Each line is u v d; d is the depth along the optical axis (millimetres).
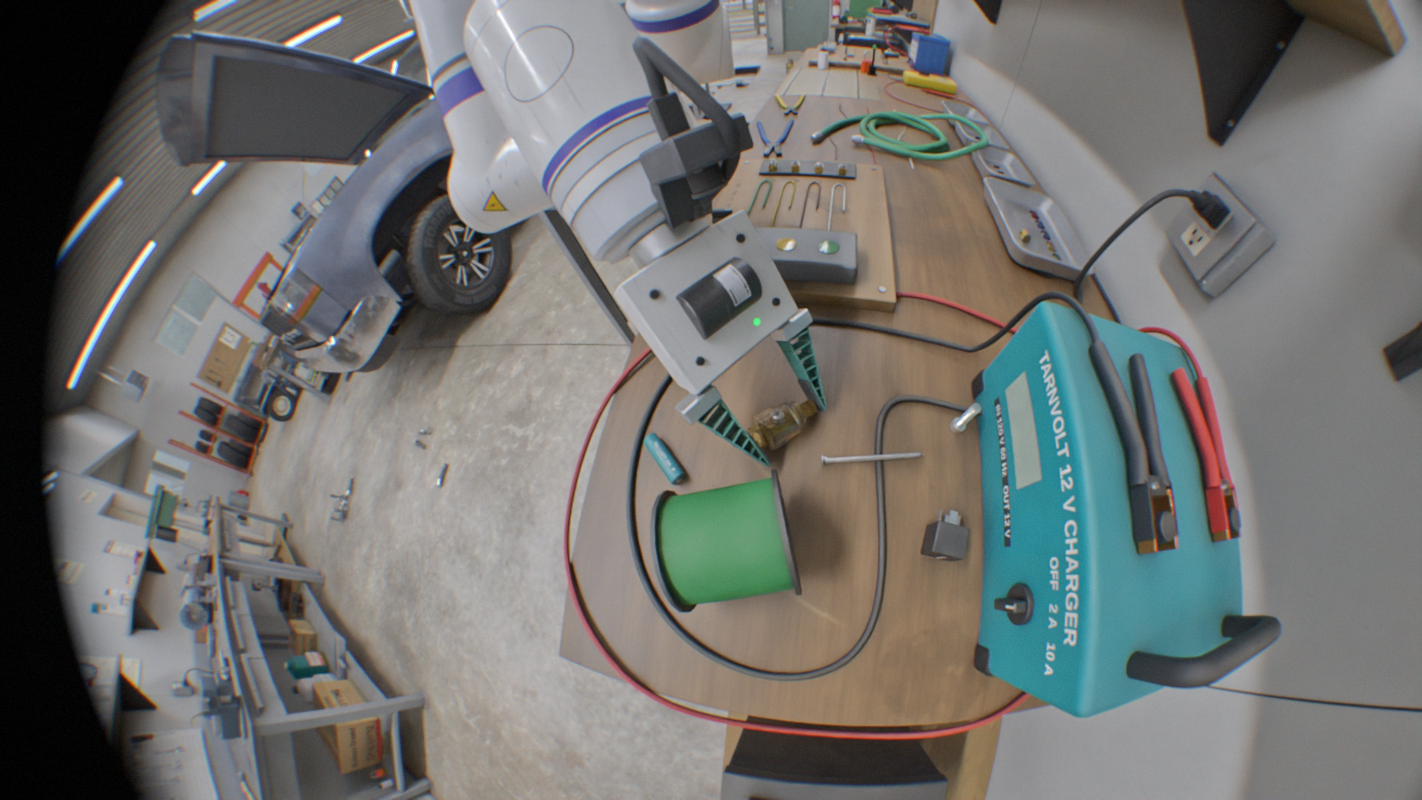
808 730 209
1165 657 80
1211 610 99
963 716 194
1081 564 130
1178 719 138
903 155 491
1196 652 91
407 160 686
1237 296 154
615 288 1583
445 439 1255
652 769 759
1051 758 289
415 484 1148
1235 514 104
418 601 907
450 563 1007
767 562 180
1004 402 239
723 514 189
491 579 1001
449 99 107
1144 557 120
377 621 807
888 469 277
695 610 235
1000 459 237
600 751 768
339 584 826
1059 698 112
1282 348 109
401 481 1150
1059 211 391
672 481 262
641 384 312
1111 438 148
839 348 324
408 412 1331
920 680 210
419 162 756
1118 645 104
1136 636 104
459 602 941
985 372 276
